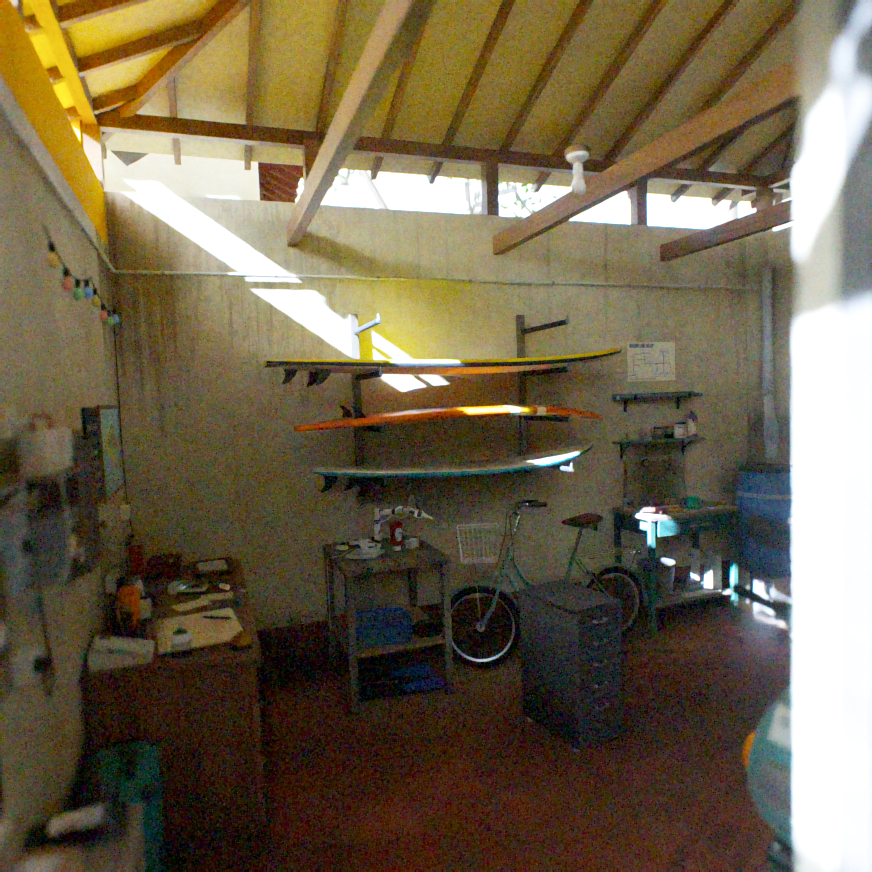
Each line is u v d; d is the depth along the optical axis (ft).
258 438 12.564
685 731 10.233
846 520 2.426
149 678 7.427
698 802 8.472
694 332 15.898
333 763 9.706
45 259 6.759
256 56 11.052
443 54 11.845
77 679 7.062
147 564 11.117
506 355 14.238
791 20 12.080
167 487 12.060
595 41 12.092
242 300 12.337
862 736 2.415
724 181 16.235
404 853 7.730
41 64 7.126
